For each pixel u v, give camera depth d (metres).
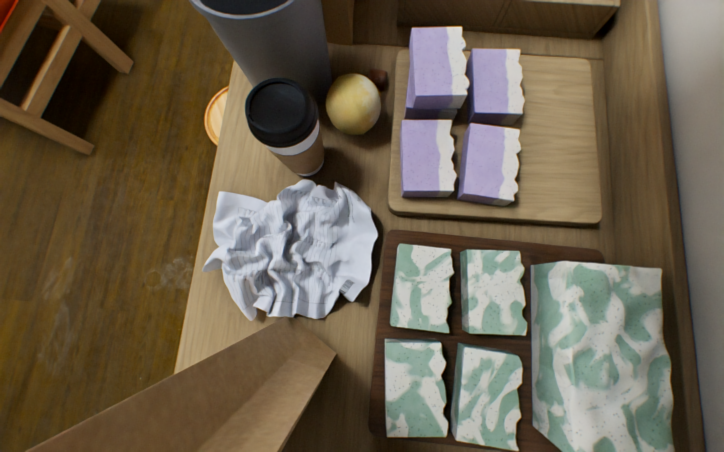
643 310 0.237
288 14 0.220
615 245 0.321
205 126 1.297
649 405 0.222
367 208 0.300
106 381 1.143
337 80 0.293
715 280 0.237
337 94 0.288
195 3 0.214
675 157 0.277
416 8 0.347
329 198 0.307
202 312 0.311
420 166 0.296
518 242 0.304
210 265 0.295
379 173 0.338
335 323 0.308
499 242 0.305
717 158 0.242
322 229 0.311
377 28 0.373
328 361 0.265
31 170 1.302
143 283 1.210
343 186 0.315
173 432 0.115
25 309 1.194
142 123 1.340
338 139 0.346
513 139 0.300
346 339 0.305
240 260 0.289
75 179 1.294
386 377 0.260
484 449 0.286
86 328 1.180
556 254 0.302
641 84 0.304
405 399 0.257
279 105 0.237
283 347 0.245
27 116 1.066
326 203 0.312
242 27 0.219
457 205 0.312
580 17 0.341
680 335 0.247
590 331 0.232
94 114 1.350
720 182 0.239
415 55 0.292
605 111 0.350
